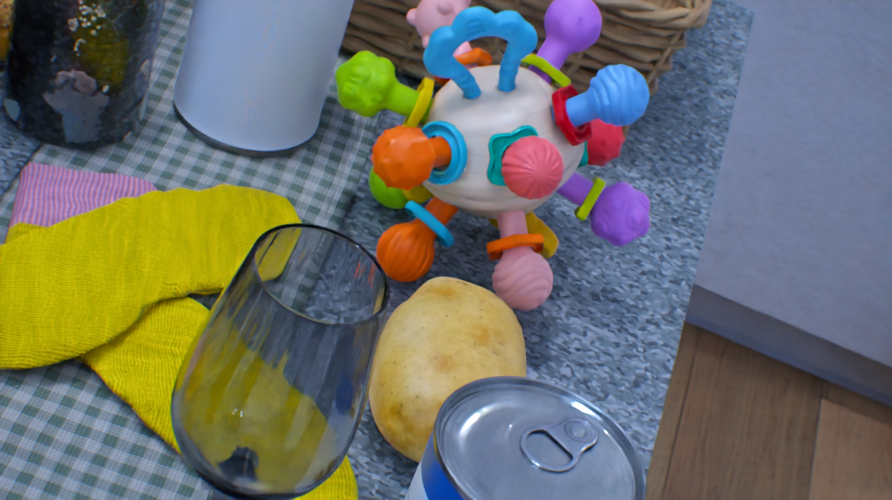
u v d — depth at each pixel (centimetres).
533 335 84.2
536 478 60.2
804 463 233.4
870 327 235.7
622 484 61.2
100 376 72.2
